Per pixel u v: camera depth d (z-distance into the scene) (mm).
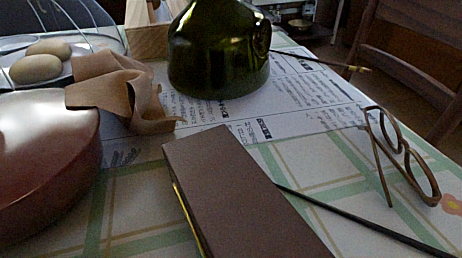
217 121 360
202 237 180
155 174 287
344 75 809
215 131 261
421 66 1701
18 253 221
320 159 299
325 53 2348
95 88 304
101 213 249
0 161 202
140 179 282
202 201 196
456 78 1512
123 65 424
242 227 179
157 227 237
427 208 246
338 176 279
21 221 201
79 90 297
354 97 400
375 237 224
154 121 274
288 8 2630
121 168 295
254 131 341
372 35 2081
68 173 218
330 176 279
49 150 216
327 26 2868
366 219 238
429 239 222
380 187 266
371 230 229
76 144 227
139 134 322
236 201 196
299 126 347
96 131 247
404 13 623
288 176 281
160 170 291
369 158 299
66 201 227
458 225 232
